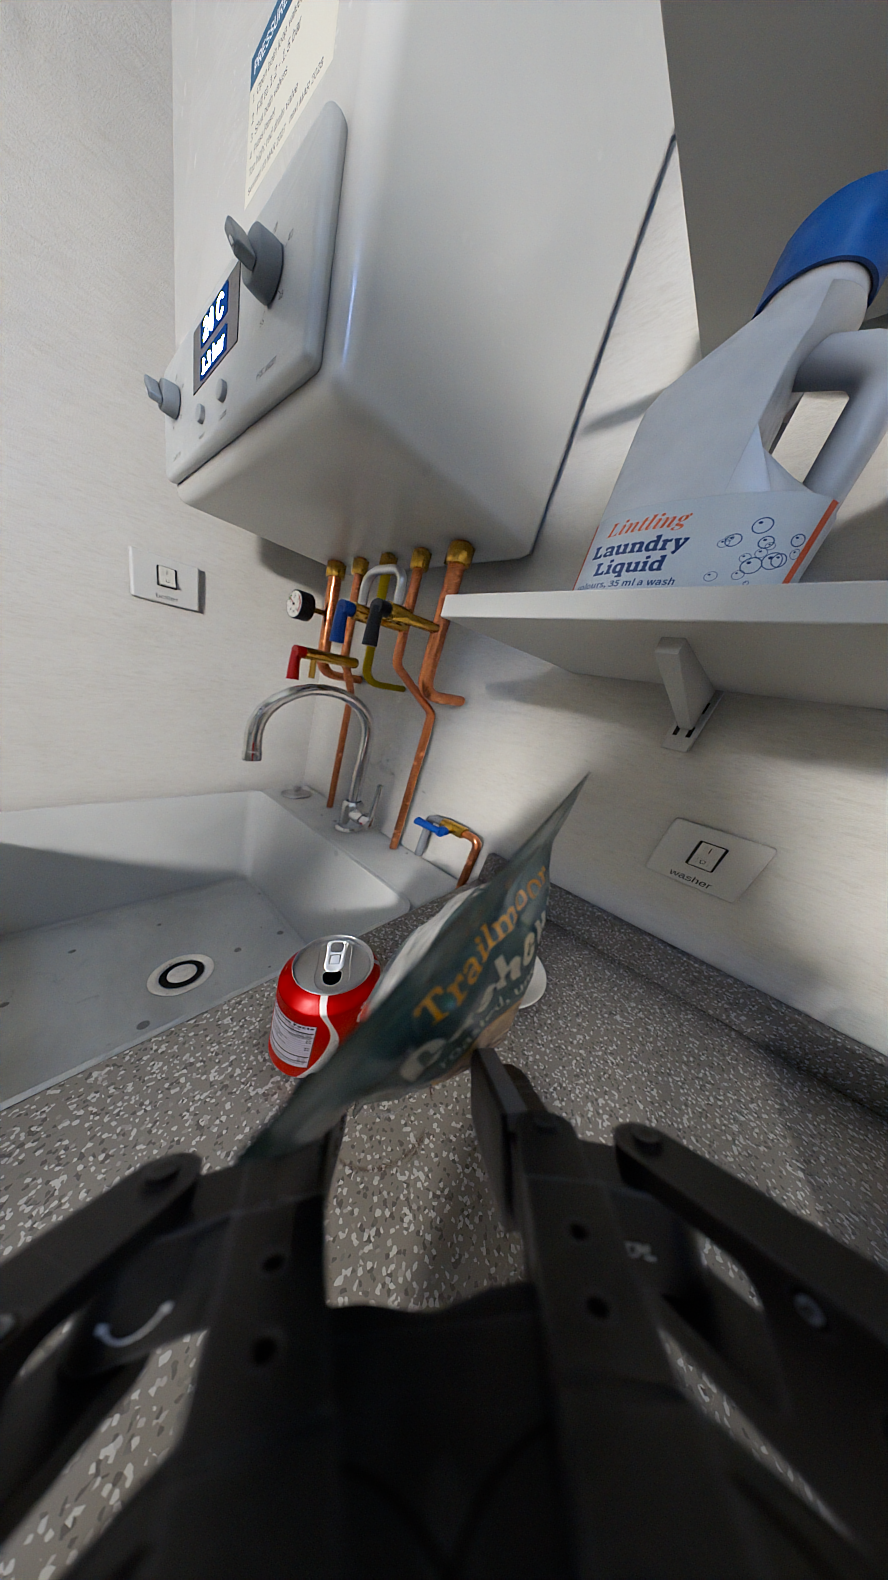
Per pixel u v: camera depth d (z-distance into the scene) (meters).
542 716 0.458
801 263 0.172
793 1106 0.281
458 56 0.189
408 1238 0.177
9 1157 0.179
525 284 0.267
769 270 0.232
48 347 0.395
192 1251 0.053
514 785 0.498
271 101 0.226
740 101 0.173
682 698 0.246
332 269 0.207
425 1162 0.207
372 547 0.475
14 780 0.542
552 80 0.221
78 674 0.535
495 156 0.219
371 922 0.554
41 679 0.511
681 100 0.176
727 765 0.339
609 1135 0.237
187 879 0.771
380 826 0.718
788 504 0.181
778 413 0.198
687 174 0.199
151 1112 0.206
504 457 0.327
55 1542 0.106
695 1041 0.324
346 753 0.769
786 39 0.156
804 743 0.303
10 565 0.446
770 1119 0.268
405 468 0.285
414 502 0.336
